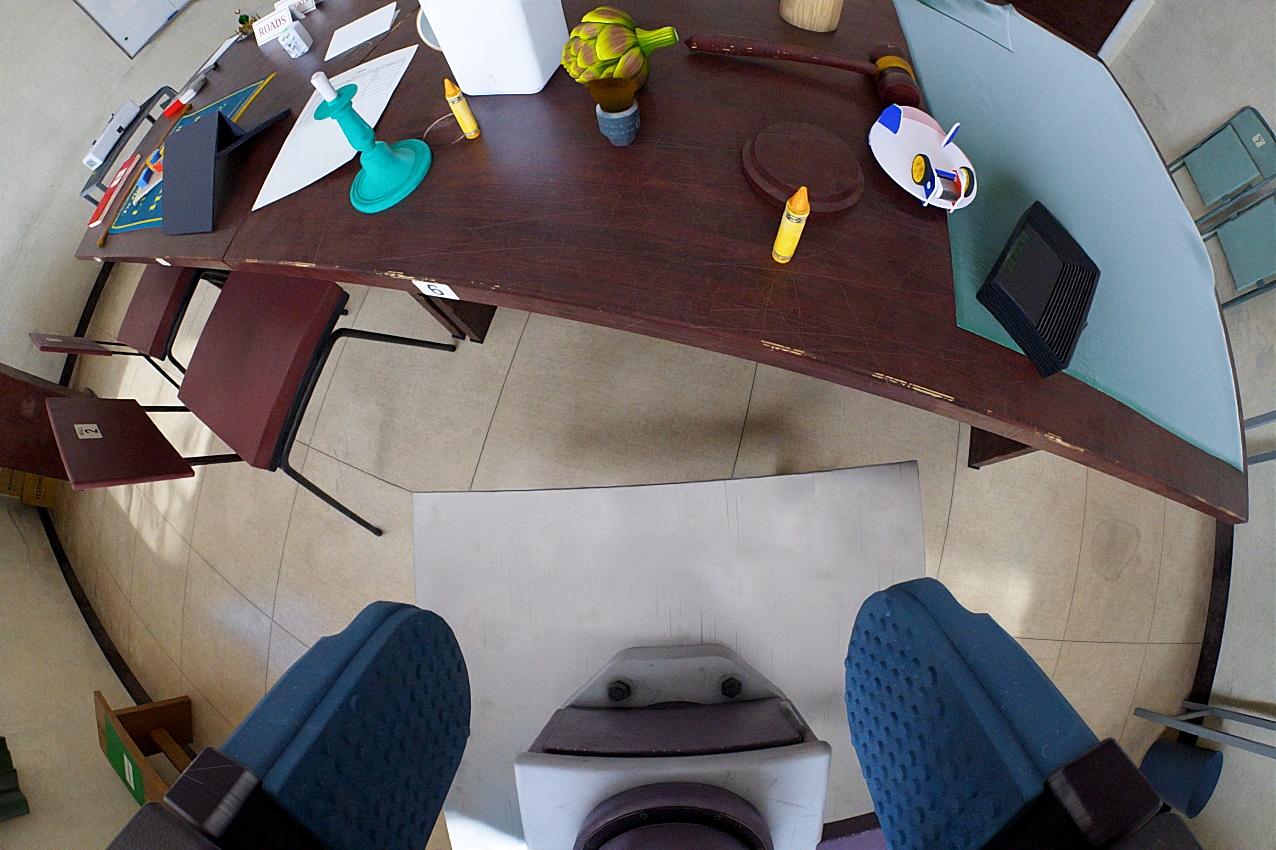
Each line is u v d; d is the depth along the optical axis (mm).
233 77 658
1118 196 302
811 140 321
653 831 176
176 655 1042
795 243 293
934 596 53
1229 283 642
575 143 373
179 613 1084
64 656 737
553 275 337
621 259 334
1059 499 876
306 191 418
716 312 315
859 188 315
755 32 405
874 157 339
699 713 301
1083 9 922
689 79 385
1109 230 293
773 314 311
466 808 364
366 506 1099
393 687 55
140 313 838
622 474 1049
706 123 364
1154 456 232
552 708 392
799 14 385
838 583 393
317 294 700
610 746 251
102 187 740
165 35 1371
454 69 370
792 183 310
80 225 1437
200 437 1249
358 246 375
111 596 1149
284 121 490
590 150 368
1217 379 224
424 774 55
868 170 336
